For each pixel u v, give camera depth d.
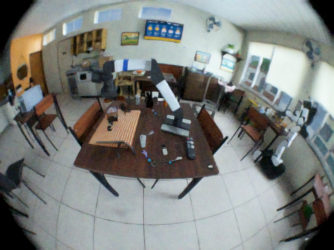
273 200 0.816
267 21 0.841
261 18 0.881
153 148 0.572
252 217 0.701
